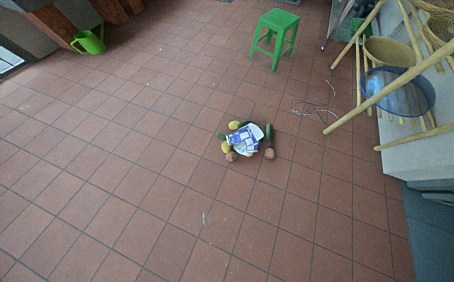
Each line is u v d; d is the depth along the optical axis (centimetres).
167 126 121.9
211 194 97.2
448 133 78.2
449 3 83.9
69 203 92.8
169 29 194.5
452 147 74.6
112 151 110.2
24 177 99.8
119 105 131.4
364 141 119.1
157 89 141.8
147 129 120.1
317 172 105.9
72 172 102.1
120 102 133.1
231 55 170.2
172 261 80.2
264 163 108.3
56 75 148.1
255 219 90.8
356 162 110.2
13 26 138.0
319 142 117.7
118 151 110.3
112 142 113.8
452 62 57.9
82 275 76.7
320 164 108.8
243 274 78.3
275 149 113.9
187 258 81.0
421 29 70.4
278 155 111.6
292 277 78.2
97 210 91.3
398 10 156.2
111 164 105.4
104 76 148.9
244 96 139.9
